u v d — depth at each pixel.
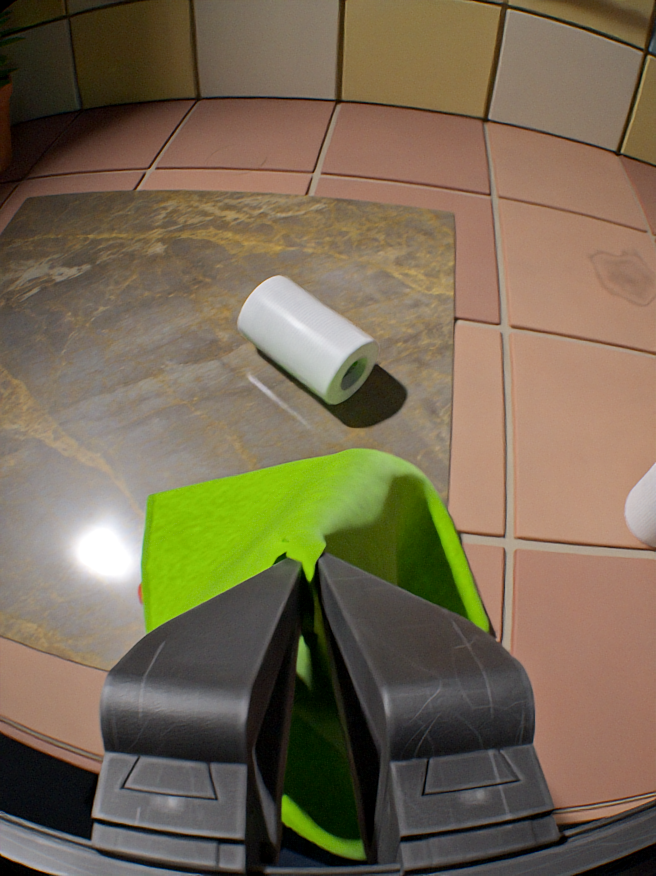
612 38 0.412
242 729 0.065
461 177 0.482
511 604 0.301
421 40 0.466
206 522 0.283
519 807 0.057
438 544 0.306
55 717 0.254
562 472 0.338
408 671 0.073
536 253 0.435
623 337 0.395
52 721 0.252
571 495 0.331
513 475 0.340
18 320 0.384
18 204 0.462
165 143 0.507
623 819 0.056
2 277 0.408
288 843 0.371
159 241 0.425
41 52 0.463
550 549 0.318
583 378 0.374
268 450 0.337
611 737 0.258
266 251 0.419
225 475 0.328
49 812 0.881
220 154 0.491
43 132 0.539
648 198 0.499
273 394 0.356
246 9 0.445
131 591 0.292
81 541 0.304
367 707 0.079
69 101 0.540
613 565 0.309
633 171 0.524
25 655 0.269
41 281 0.404
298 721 0.263
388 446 0.341
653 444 0.350
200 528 0.279
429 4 0.424
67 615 0.282
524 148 0.520
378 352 0.375
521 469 0.338
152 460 0.331
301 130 0.514
